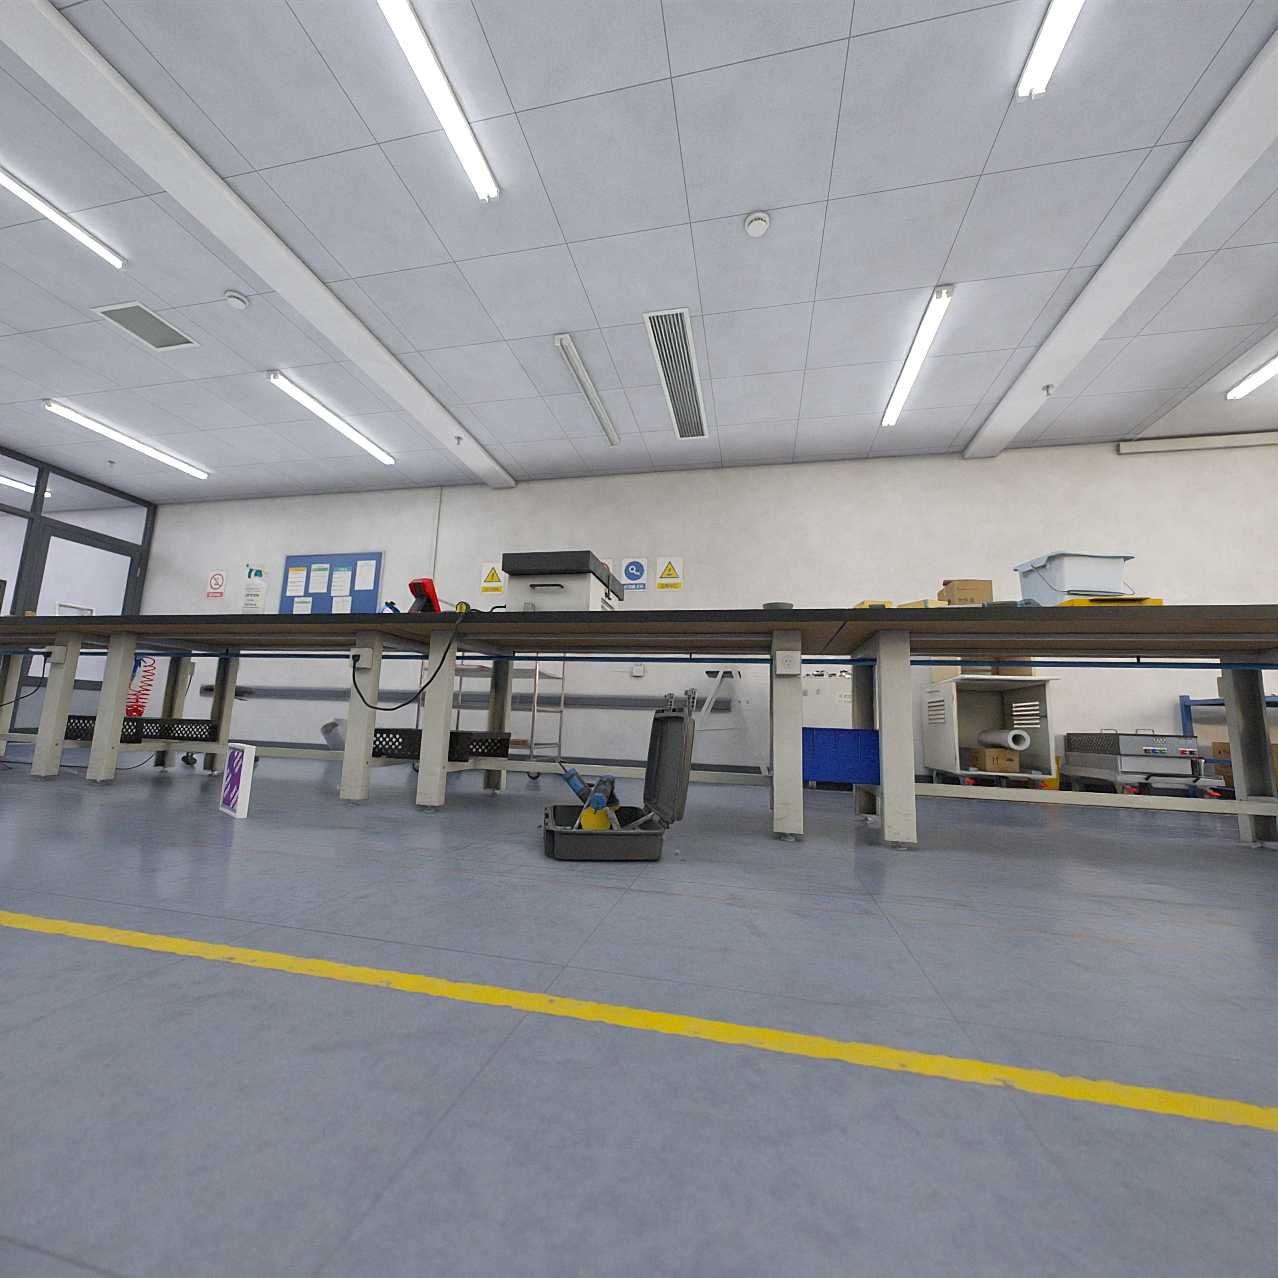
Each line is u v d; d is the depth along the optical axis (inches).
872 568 181.39
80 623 104.83
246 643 124.41
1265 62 73.09
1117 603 71.42
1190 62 75.37
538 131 87.32
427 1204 17.67
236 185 98.20
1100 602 71.80
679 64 77.79
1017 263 108.21
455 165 93.19
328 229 106.42
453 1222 17.07
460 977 33.25
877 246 105.61
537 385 153.31
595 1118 21.80
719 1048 26.89
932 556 177.88
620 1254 16.24
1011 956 39.66
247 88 82.83
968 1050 27.52
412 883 51.66
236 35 76.38
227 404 168.71
